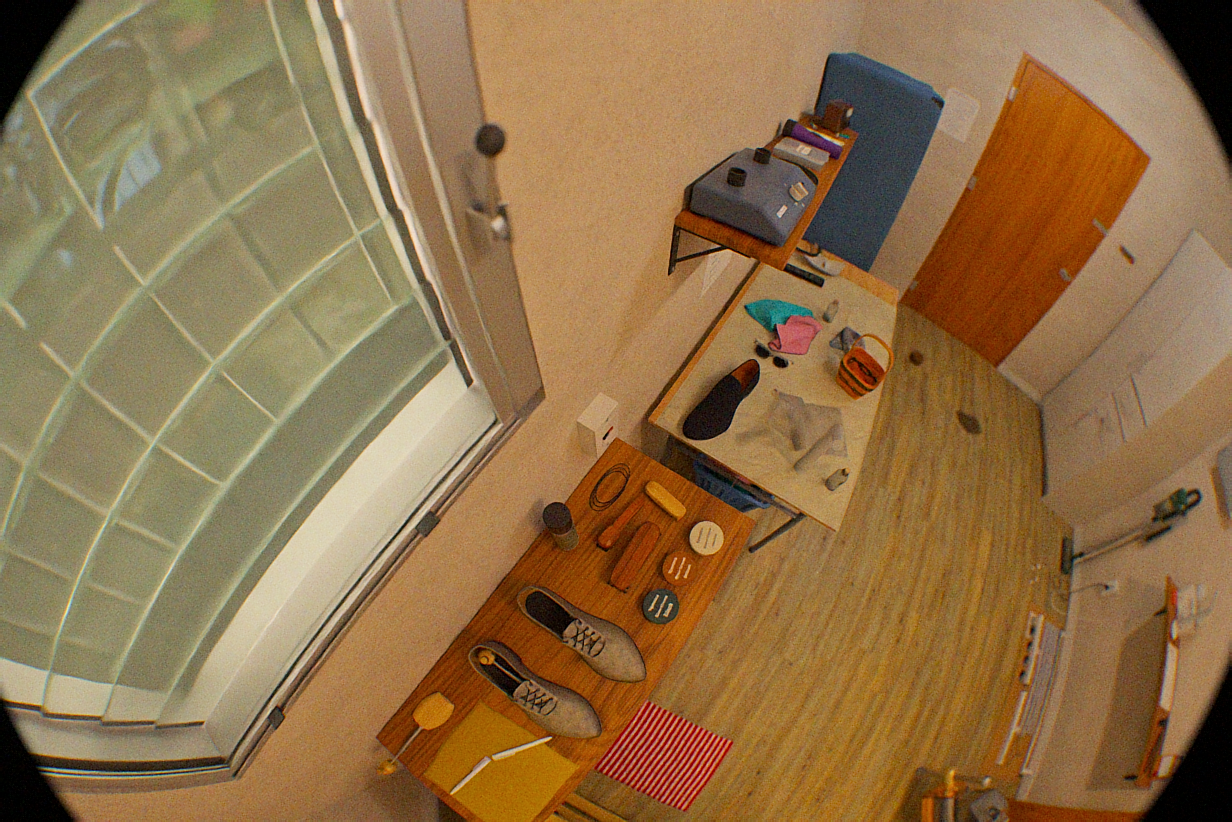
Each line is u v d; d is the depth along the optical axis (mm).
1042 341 1691
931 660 1229
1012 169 1206
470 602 707
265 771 286
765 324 1256
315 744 395
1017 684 1025
